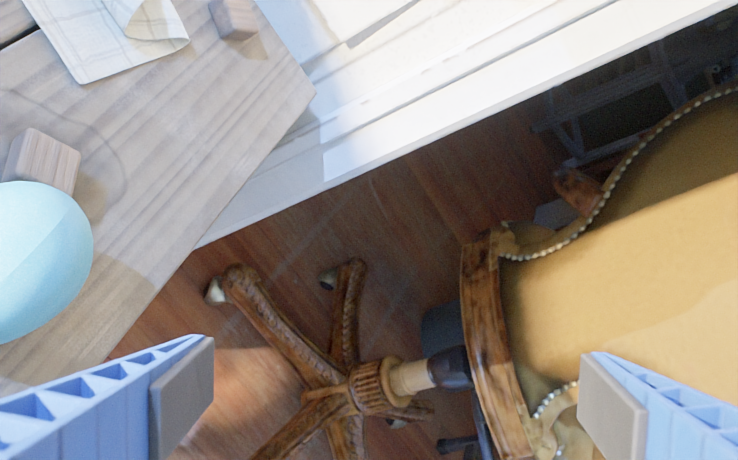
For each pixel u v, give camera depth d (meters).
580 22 0.497
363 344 1.879
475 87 0.549
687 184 0.946
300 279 1.751
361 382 1.445
